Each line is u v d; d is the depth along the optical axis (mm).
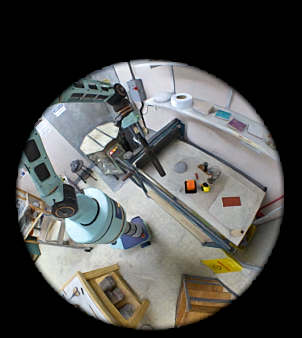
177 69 614
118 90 354
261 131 479
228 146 871
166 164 1076
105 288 1161
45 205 2106
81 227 585
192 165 1010
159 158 1124
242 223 722
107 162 1714
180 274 1363
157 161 572
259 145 458
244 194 797
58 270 1717
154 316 1176
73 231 586
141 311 1009
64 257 1805
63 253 1843
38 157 257
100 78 1225
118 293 1145
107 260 1641
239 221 734
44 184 306
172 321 1100
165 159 1103
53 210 389
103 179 2308
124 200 2001
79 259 1734
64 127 1575
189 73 590
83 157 2210
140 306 1118
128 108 414
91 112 1748
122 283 1288
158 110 1152
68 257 1789
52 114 1297
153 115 1282
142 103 1181
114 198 2065
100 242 643
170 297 1259
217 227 762
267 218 1009
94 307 710
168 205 1564
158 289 1336
